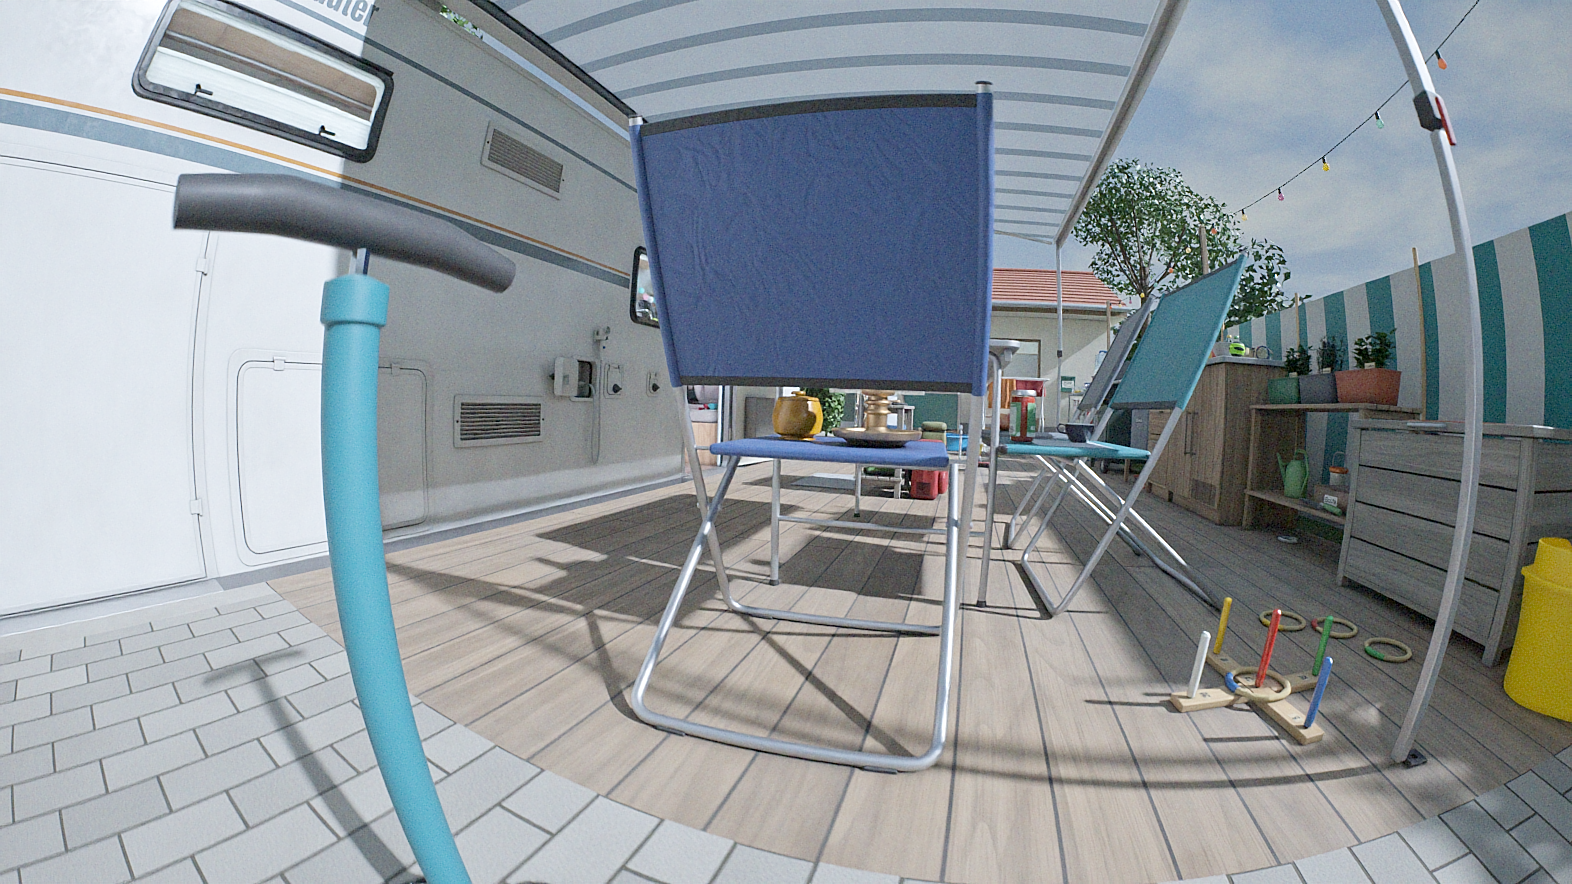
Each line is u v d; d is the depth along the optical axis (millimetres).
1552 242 453
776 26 1821
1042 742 709
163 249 619
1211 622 1089
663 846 487
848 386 898
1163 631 1081
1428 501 789
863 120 682
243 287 904
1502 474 515
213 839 208
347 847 324
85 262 381
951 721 795
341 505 221
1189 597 1286
